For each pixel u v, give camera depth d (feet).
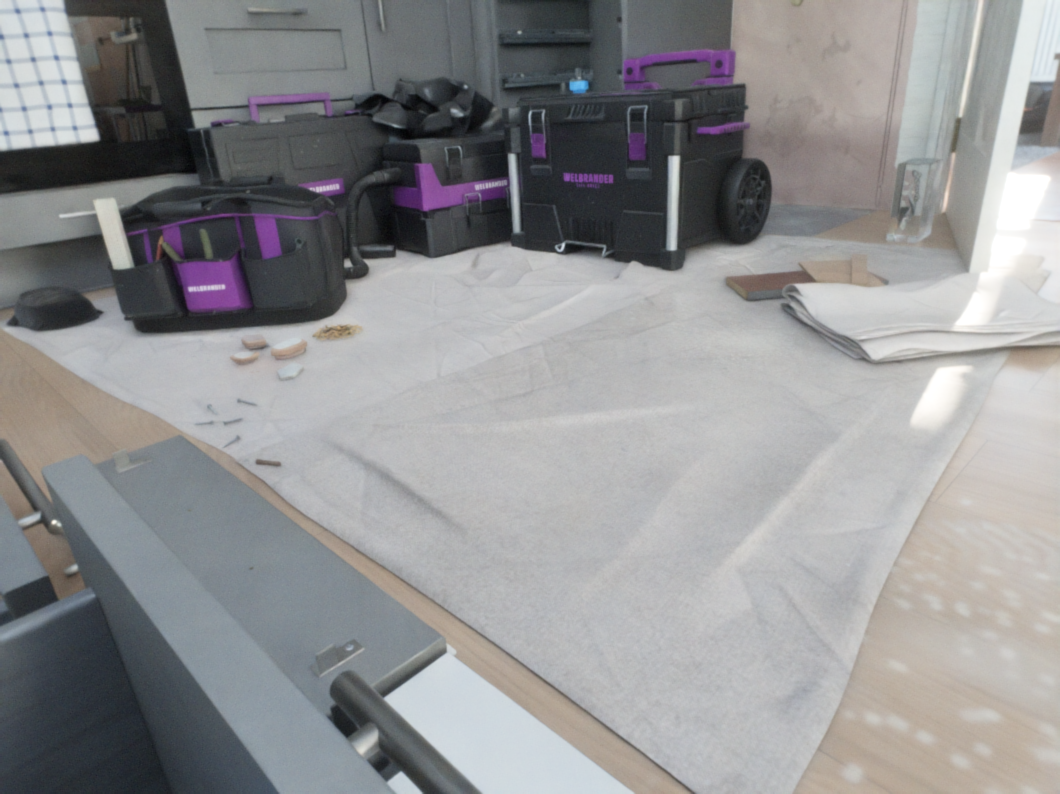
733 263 5.704
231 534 2.458
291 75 6.922
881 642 1.924
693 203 5.856
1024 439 2.888
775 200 8.381
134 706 1.203
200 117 6.445
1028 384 3.364
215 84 6.465
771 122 8.118
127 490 2.791
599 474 2.813
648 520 2.469
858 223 7.008
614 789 1.516
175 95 6.260
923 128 7.048
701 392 3.453
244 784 0.683
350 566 2.247
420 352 4.241
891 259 5.538
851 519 2.426
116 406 3.814
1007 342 3.674
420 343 4.399
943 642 1.911
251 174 6.211
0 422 3.710
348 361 4.225
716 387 3.510
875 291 4.364
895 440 2.910
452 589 2.191
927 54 6.827
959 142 6.653
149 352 4.579
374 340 4.560
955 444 2.845
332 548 2.483
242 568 2.273
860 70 7.291
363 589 2.138
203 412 3.651
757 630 1.974
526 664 1.910
